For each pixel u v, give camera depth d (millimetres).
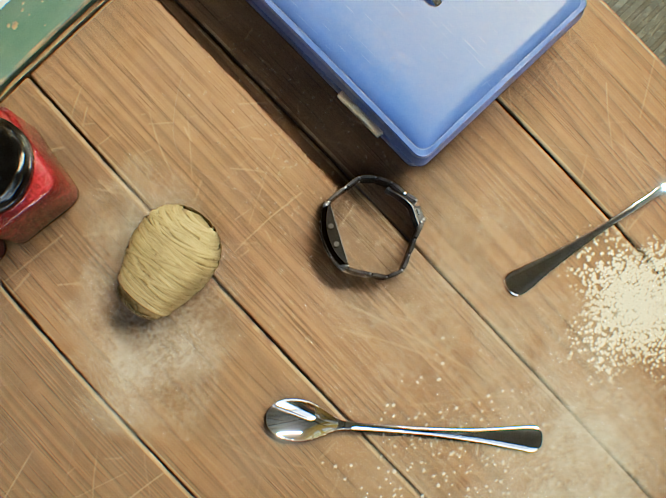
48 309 719
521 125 736
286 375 718
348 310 721
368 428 708
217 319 720
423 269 724
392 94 649
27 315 721
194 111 730
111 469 711
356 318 721
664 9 1658
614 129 733
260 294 722
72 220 724
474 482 714
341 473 713
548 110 733
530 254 726
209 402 716
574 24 738
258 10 707
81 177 726
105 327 719
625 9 1659
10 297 721
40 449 712
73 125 745
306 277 723
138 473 712
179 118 730
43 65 732
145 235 669
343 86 667
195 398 716
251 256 723
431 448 715
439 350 720
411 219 726
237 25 735
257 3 676
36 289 720
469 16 653
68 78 731
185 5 736
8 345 717
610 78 736
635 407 718
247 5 736
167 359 718
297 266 723
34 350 717
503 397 718
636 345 722
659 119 734
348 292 722
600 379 720
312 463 713
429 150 652
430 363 719
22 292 720
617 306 723
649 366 721
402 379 718
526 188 729
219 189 727
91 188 726
